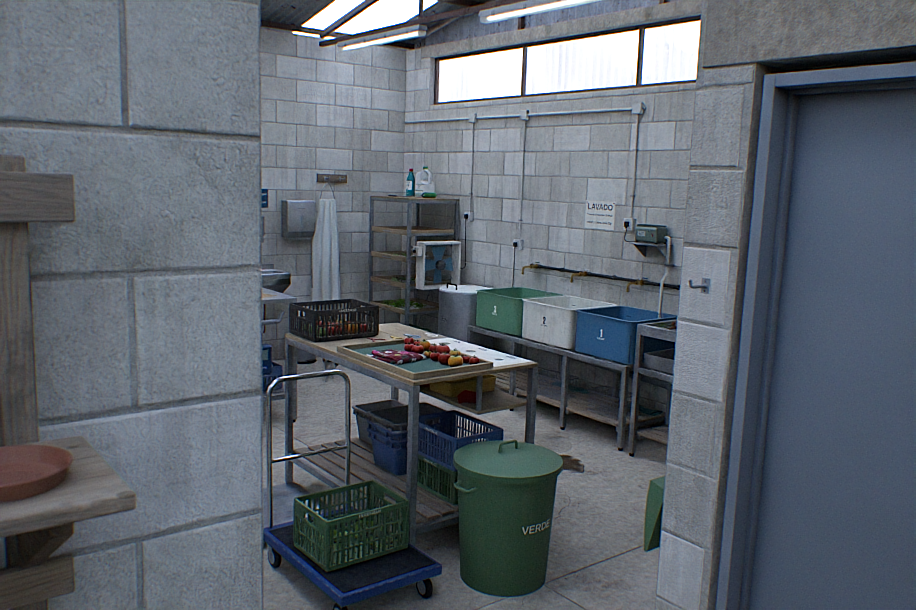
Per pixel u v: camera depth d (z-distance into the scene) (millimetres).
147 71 1125
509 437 5626
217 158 1203
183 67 1154
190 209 1190
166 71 1141
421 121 7933
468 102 7381
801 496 2037
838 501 1962
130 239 1144
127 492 886
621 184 6038
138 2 1105
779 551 2097
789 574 2079
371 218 7698
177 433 1228
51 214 995
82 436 1143
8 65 1022
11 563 1043
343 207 7905
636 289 5999
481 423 4111
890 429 1852
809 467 2015
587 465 5120
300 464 4443
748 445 2077
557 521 4257
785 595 2092
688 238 2137
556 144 6539
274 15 7131
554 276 6666
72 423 1134
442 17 6017
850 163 1880
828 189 1926
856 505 1928
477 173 7351
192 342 1221
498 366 3860
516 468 3382
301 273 7731
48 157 1065
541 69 6769
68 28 1057
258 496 1328
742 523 2115
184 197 1182
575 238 6447
